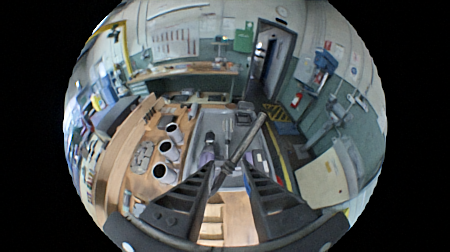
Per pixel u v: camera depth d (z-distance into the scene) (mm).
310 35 788
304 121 1530
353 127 448
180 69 1343
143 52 1218
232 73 1262
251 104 584
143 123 393
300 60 1273
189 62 1653
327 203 336
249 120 509
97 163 151
